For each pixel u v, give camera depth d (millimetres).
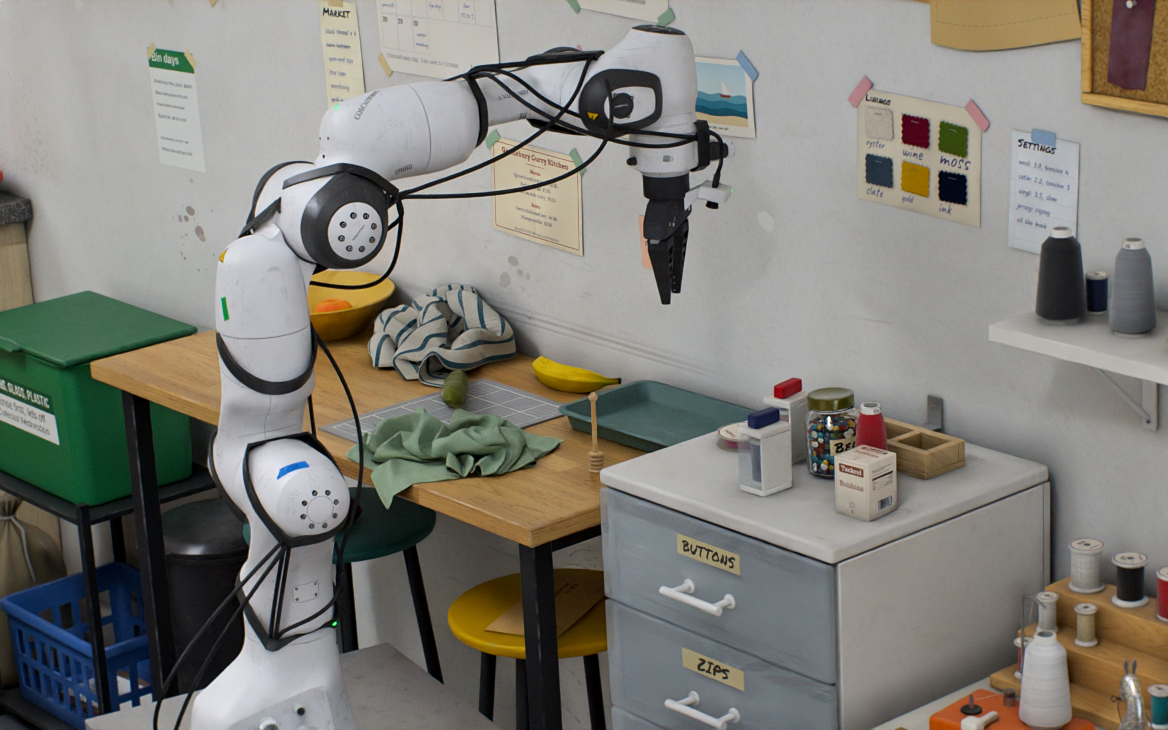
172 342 4336
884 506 3231
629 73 3338
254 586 3179
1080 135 3237
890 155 3484
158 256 4963
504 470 3664
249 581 3280
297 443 3246
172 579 4620
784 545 3202
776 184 3661
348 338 4308
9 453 4952
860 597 3190
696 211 3798
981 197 3382
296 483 3168
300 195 3167
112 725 3430
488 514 3527
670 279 3456
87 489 4780
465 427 3770
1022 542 3367
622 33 3831
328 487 3180
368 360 4190
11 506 5275
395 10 4227
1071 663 3251
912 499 3281
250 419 3250
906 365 3551
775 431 3303
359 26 4314
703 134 3405
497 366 4127
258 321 3169
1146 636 3217
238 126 4654
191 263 4878
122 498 4831
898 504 3267
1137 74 3131
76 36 5006
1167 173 3151
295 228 3163
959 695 3274
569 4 3902
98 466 4776
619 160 3900
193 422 5006
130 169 4967
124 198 5009
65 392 4717
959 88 3368
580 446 3756
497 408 3924
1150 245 3195
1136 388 3262
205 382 4125
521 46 4011
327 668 3319
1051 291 3153
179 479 4897
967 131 3373
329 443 3823
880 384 3597
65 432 4754
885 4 3431
